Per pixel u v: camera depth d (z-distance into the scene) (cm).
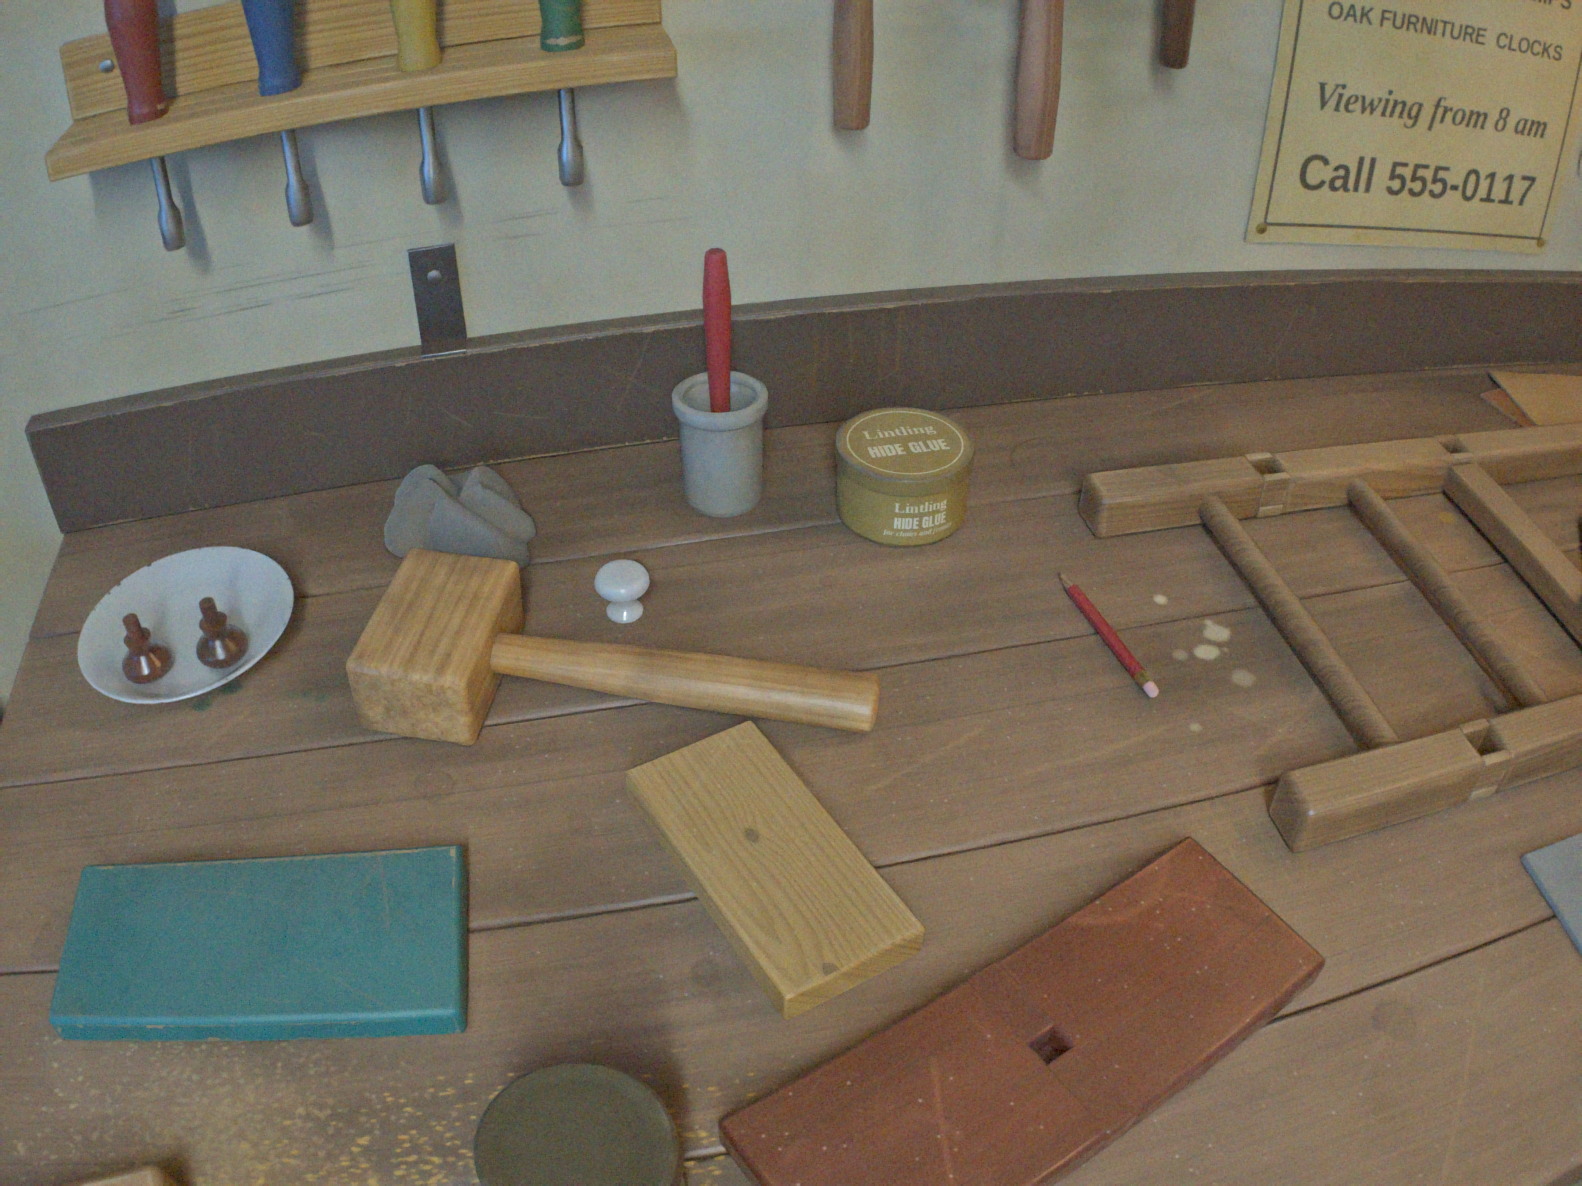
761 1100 47.1
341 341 78.4
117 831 59.4
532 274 78.6
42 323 71.9
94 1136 45.8
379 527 79.4
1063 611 72.4
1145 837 59.4
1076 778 62.5
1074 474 83.2
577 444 84.9
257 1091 48.5
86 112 62.8
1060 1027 49.3
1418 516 79.7
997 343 86.5
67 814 60.2
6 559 82.0
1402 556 73.9
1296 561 75.9
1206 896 54.1
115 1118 46.6
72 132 61.2
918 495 74.1
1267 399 91.3
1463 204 87.8
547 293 79.7
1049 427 87.7
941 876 58.0
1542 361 97.9
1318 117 80.9
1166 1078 47.0
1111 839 59.4
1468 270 91.8
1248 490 77.4
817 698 63.7
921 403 88.4
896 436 77.1
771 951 52.6
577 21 63.8
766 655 69.8
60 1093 47.2
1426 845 57.8
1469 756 58.1
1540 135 84.5
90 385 75.6
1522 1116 45.2
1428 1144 45.0
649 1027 51.8
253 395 77.0
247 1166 45.6
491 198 74.7
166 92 63.6
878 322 83.6
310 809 61.1
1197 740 64.2
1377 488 79.8
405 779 62.8
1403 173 85.1
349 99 61.4
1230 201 84.9
